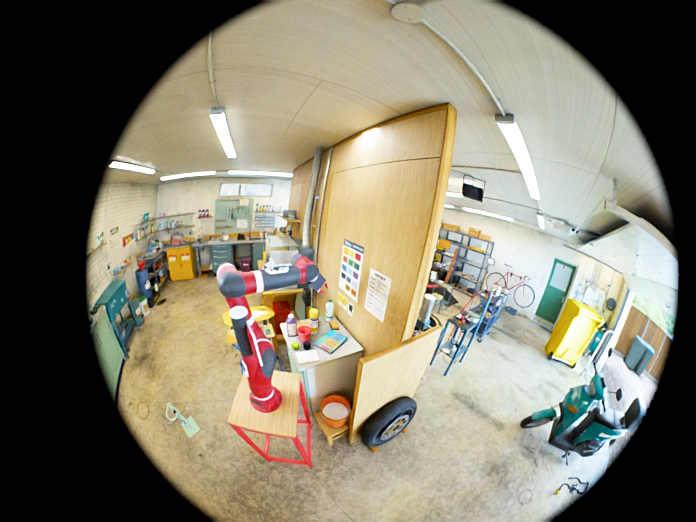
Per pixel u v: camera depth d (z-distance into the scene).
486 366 2.470
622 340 1.931
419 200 0.870
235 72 0.257
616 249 0.903
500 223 4.870
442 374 2.285
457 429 1.436
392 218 1.030
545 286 3.979
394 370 1.052
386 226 1.074
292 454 0.950
